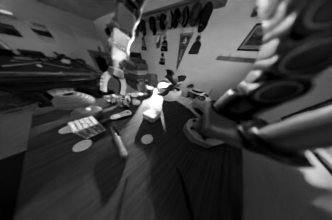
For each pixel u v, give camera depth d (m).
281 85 0.107
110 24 0.182
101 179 0.170
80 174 0.172
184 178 0.191
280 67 0.103
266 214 0.229
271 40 0.111
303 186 0.217
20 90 0.971
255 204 0.263
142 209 0.143
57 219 0.124
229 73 1.172
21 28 2.108
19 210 0.126
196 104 0.487
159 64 1.922
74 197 0.144
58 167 0.177
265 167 0.324
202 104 0.448
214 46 1.116
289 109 0.455
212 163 0.230
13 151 0.754
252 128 0.135
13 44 2.173
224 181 0.196
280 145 0.102
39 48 2.458
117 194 0.154
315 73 0.097
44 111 0.317
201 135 0.268
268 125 0.116
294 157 0.101
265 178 0.296
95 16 2.372
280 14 0.087
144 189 0.165
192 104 0.505
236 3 0.827
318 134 0.078
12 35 2.086
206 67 1.320
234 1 0.829
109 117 0.314
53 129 0.255
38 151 0.198
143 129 0.306
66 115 0.315
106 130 0.279
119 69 0.237
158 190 0.167
